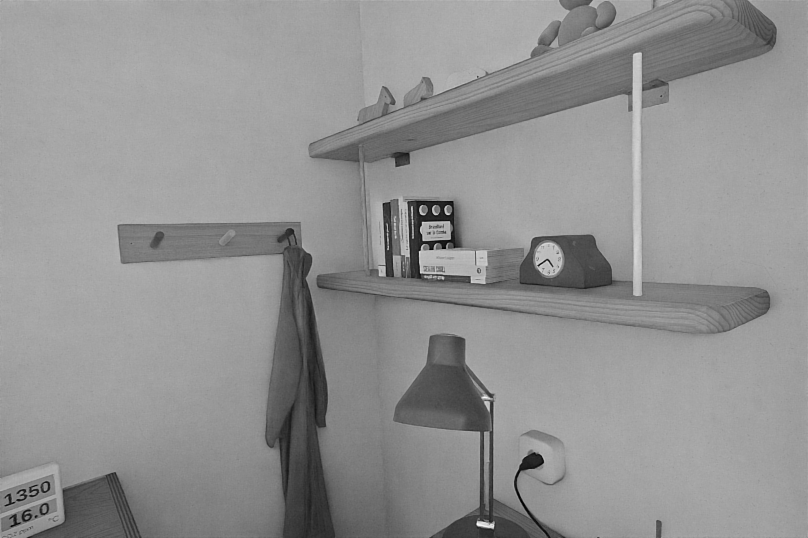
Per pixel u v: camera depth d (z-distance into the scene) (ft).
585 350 2.776
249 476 3.732
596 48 1.913
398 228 3.298
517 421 3.223
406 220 3.227
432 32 3.561
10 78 2.765
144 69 3.187
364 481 4.451
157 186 3.252
